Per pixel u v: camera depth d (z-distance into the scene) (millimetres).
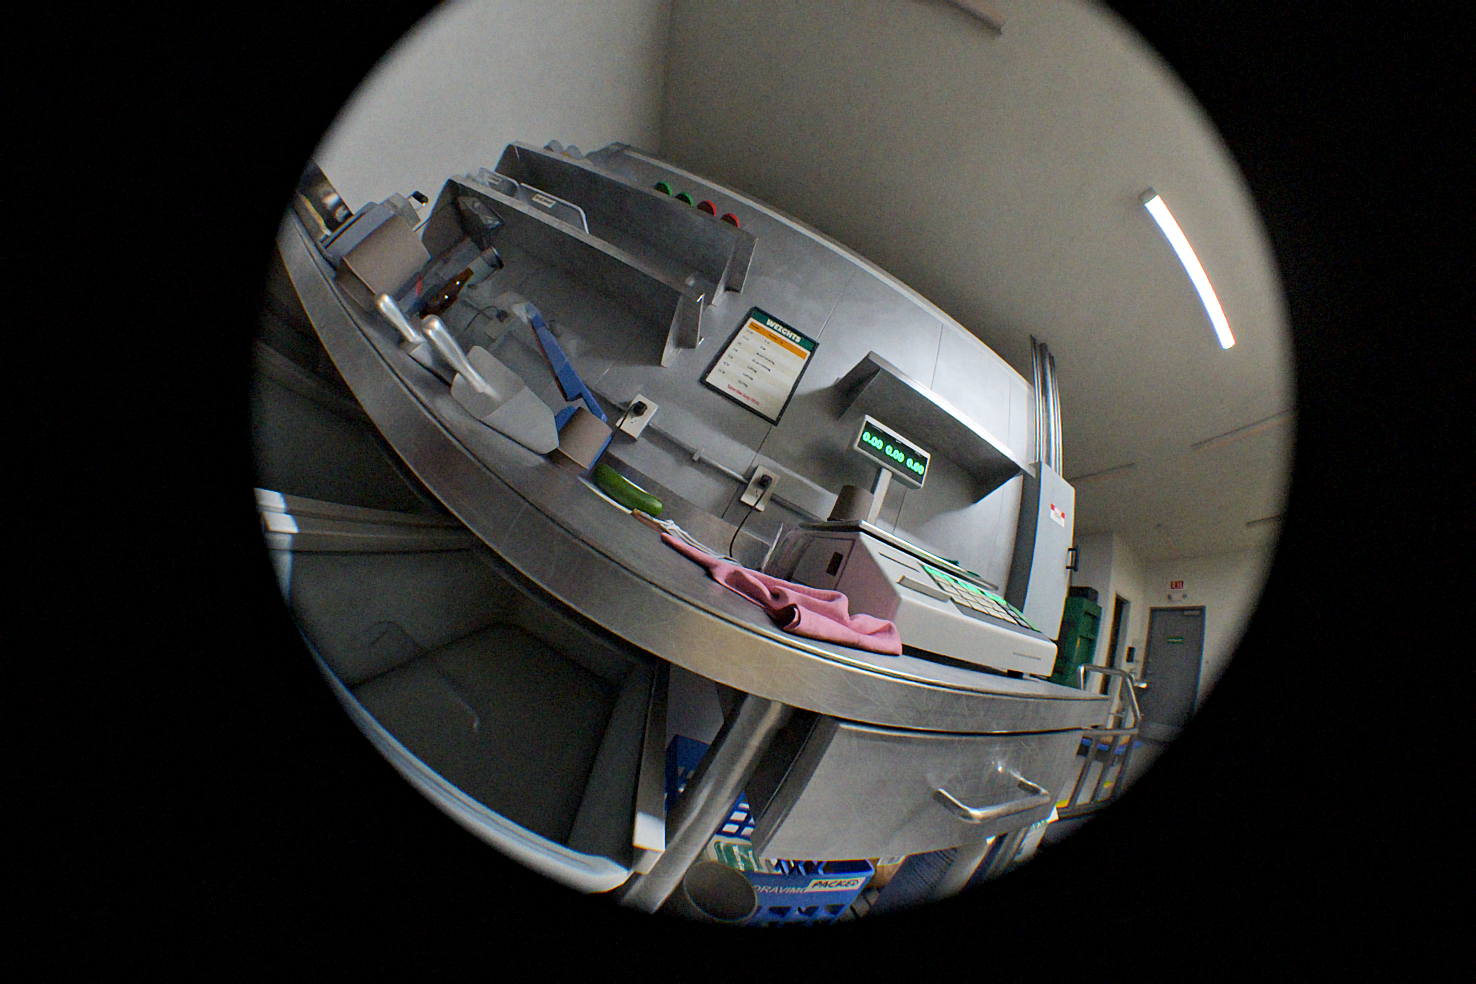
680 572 210
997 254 1426
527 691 351
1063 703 174
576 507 211
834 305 1265
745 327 1093
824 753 133
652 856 74
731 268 1054
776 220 1390
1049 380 1512
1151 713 1412
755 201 1413
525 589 369
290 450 184
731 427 949
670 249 1101
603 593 140
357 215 191
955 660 345
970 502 1100
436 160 599
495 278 889
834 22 816
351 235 187
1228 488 1234
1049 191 1011
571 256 868
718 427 938
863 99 1096
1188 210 599
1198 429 1227
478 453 144
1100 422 1824
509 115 741
